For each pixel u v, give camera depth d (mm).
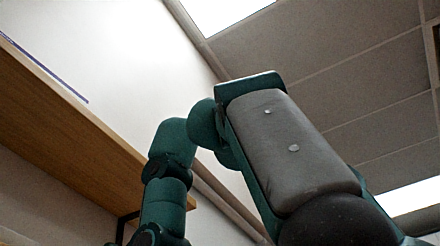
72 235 775
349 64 2414
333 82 2517
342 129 2879
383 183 3486
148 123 1283
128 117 1178
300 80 2477
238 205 1838
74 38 1084
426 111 2802
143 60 1460
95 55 1151
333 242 55
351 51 2341
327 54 2343
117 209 898
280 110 86
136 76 1347
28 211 702
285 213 64
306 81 2492
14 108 641
